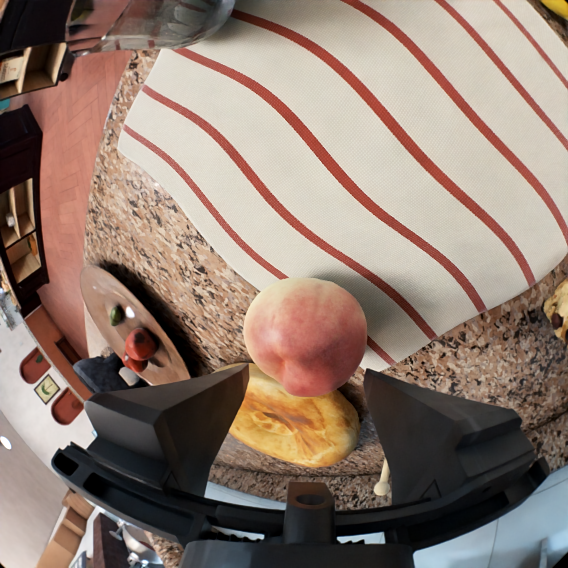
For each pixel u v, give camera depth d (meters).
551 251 0.099
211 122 0.157
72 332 4.637
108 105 1.168
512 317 0.137
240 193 0.179
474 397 0.188
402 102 0.107
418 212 0.138
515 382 0.159
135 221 0.241
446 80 0.088
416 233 0.145
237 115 0.148
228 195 0.184
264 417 0.316
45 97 1.326
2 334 4.170
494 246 0.124
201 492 0.072
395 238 0.152
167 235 0.232
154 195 0.212
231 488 0.610
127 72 0.150
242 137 0.156
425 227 0.140
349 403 0.238
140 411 0.054
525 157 0.086
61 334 5.776
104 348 0.551
